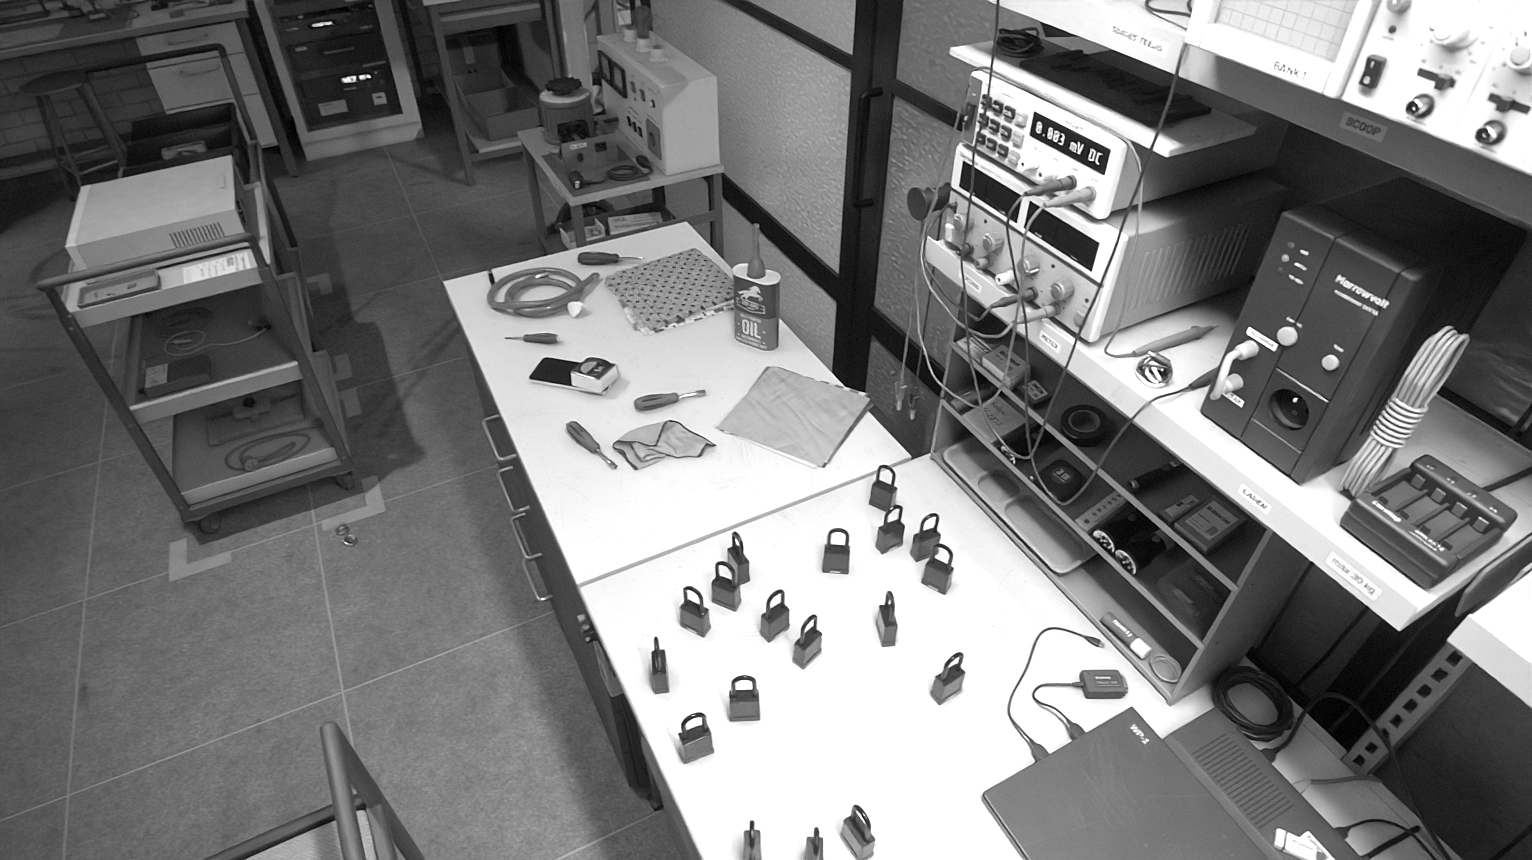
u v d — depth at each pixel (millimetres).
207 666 2025
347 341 3056
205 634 2096
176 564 2267
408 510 2422
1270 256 704
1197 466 794
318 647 2071
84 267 1912
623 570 1348
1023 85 878
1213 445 790
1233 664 1180
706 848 1011
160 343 2260
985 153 945
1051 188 828
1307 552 712
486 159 4242
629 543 1378
